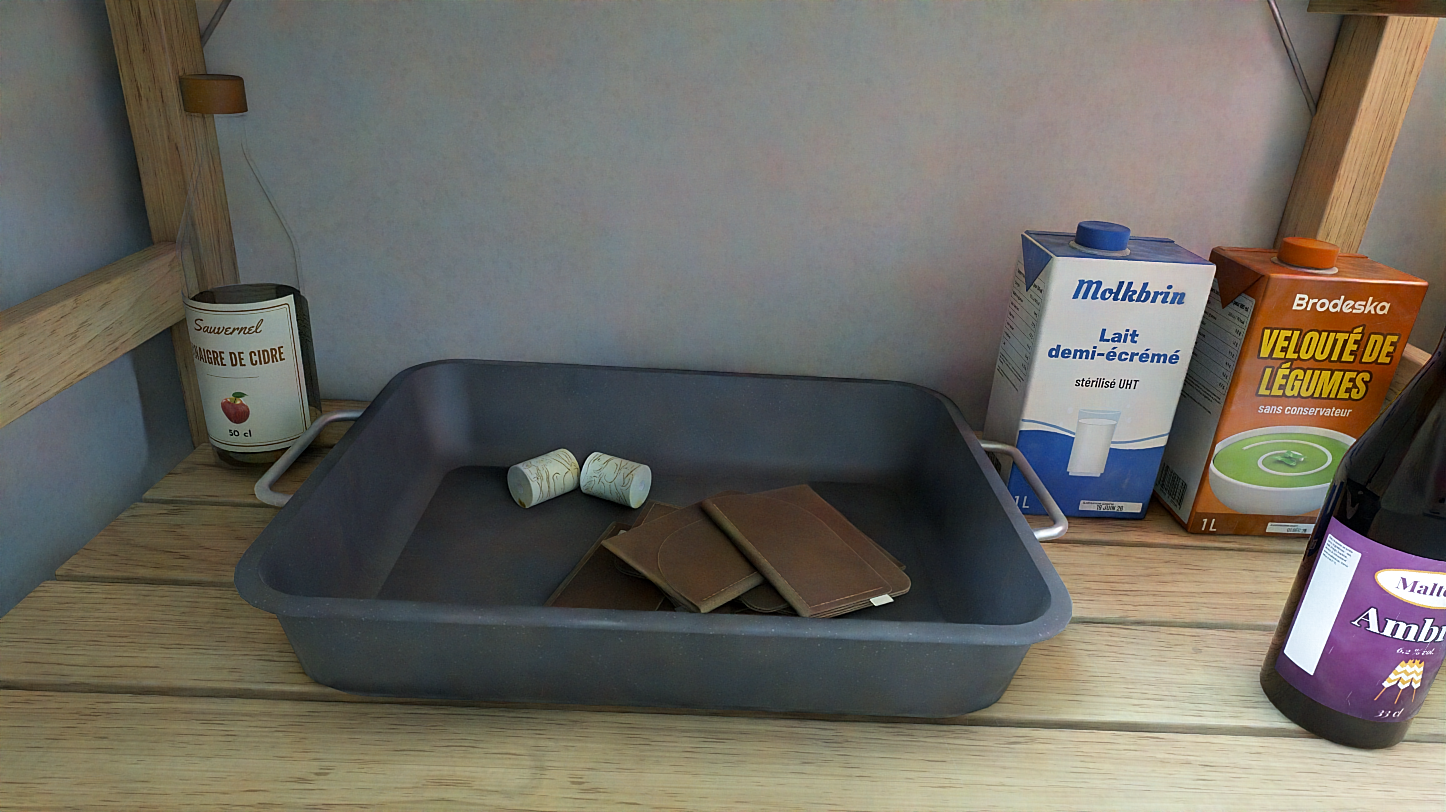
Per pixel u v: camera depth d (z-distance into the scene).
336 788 0.355
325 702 0.397
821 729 0.400
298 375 0.559
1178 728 0.419
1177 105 0.613
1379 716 0.396
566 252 0.649
